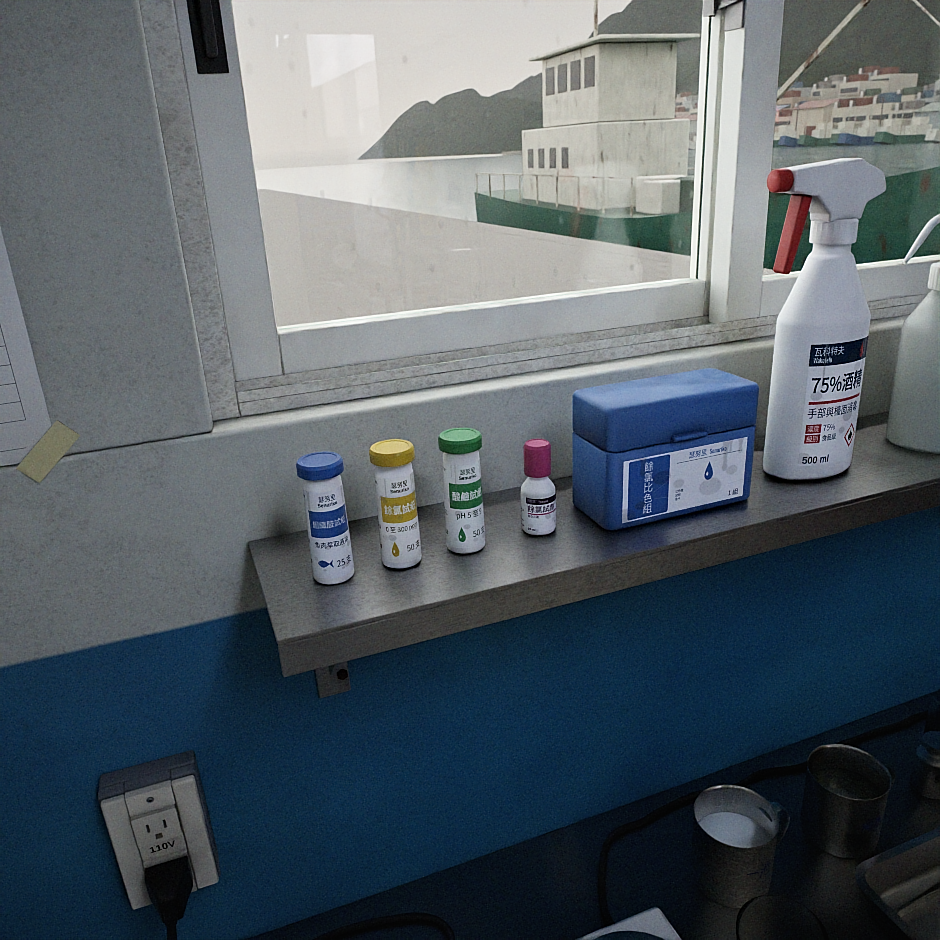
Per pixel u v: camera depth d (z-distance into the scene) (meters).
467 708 0.759
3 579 0.564
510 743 0.795
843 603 0.910
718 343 0.761
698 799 0.783
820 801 0.795
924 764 0.857
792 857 0.805
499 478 0.686
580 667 0.794
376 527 0.630
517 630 0.749
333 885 0.773
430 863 0.811
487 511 0.647
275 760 0.700
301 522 0.633
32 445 0.540
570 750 0.829
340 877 0.773
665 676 0.843
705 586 0.820
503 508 0.651
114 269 0.524
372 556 0.585
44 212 0.498
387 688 0.717
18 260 0.502
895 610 0.950
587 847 0.831
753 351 0.740
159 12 0.510
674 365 0.713
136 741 0.645
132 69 0.490
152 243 0.527
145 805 0.627
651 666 0.831
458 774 0.783
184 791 0.635
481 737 0.778
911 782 0.881
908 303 0.832
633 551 0.571
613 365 0.705
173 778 0.636
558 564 0.559
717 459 0.612
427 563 0.570
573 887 0.786
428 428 0.646
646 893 0.775
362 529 0.628
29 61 0.469
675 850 0.821
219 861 0.715
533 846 0.835
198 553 0.610
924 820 0.838
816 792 0.798
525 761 0.811
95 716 0.624
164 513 0.590
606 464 0.581
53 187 0.496
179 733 0.656
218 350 0.594
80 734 0.625
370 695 0.713
